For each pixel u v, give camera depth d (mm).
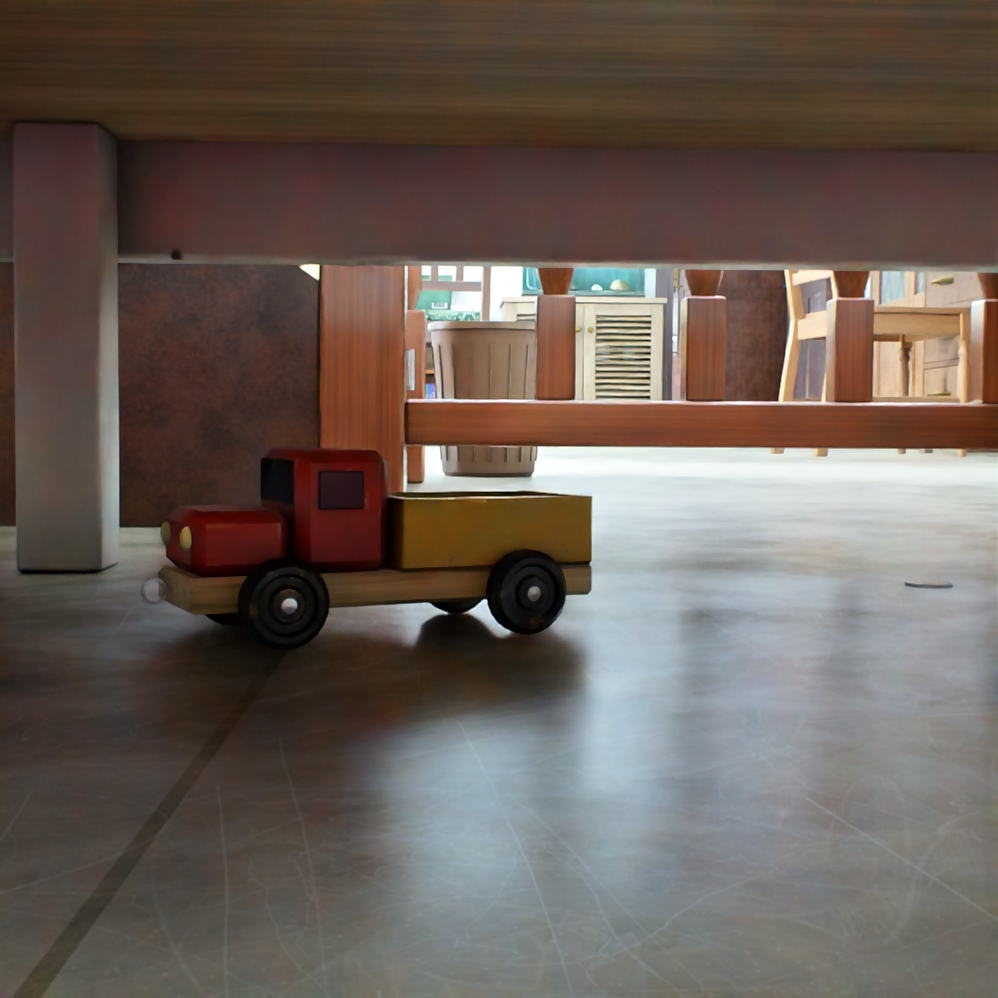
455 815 329
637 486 2115
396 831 316
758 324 8840
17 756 384
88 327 843
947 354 4801
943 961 241
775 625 647
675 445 1240
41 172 838
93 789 350
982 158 912
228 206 897
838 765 380
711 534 1188
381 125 843
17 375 843
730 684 498
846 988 229
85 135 838
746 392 8859
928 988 229
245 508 590
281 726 424
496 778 364
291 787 353
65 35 656
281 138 882
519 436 1234
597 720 436
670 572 878
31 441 845
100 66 711
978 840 312
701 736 415
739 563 938
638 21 628
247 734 413
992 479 2504
